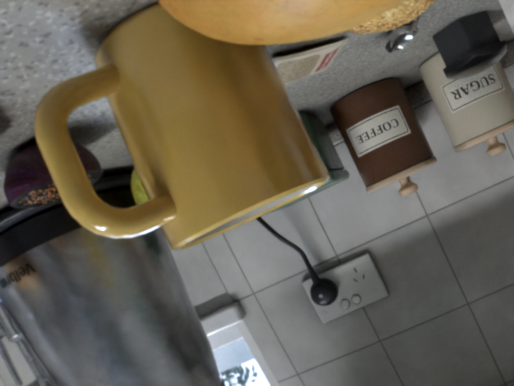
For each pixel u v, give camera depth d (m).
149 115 0.161
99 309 0.304
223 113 0.167
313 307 0.665
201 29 0.130
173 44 0.160
